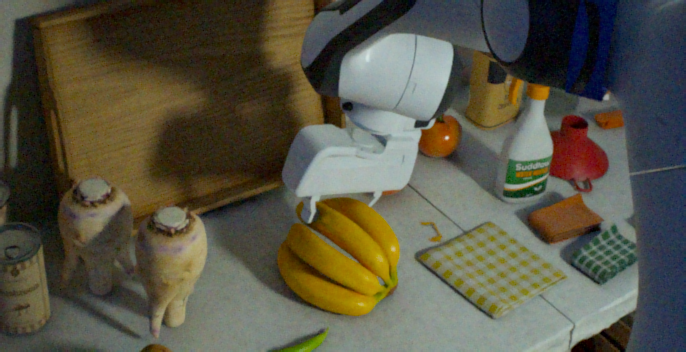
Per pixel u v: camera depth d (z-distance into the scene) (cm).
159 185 137.0
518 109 167.4
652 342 63.4
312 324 122.0
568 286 131.4
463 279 129.5
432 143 152.3
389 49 106.4
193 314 121.9
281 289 127.1
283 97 145.8
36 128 129.1
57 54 123.9
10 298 112.4
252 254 132.8
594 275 131.9
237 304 124.0
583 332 128.0
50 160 132.8
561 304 128.2
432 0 90.0
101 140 130.3
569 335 125.9
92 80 127.6
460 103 171.5
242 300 124.7
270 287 127.2
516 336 122.5
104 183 117.0
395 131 121.0
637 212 66.7
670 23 63.7
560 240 139.4
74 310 120.5
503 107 163.5
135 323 119.5
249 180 145.5
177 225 111.5
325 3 143.4
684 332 61.8
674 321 62.5
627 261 135.0
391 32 96.2
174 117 136.0
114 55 128.7
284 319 122.4
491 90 160.2
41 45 118.7
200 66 136.6
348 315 123.9
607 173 155.9
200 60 136.4
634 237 141.8
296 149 120.0
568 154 154.1
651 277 64.9
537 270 132.9
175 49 133.8
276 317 122.6
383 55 106.1
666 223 63.5
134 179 134.5
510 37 70.2
